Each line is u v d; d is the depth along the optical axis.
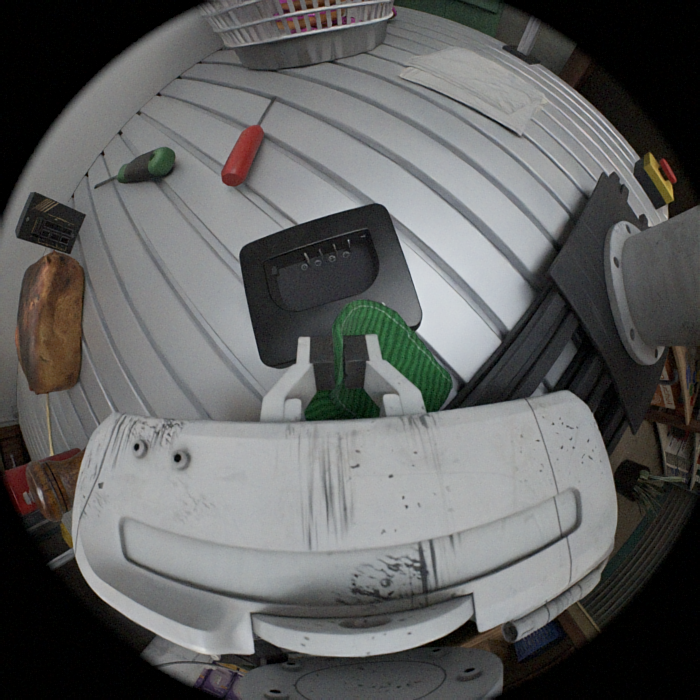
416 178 0.187
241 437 0.070
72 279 0.169
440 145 0.174
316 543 0.051
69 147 0.122
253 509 0.056
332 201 0.179
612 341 0.130
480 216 0.172
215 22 0.070
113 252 0.192
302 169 0.180
